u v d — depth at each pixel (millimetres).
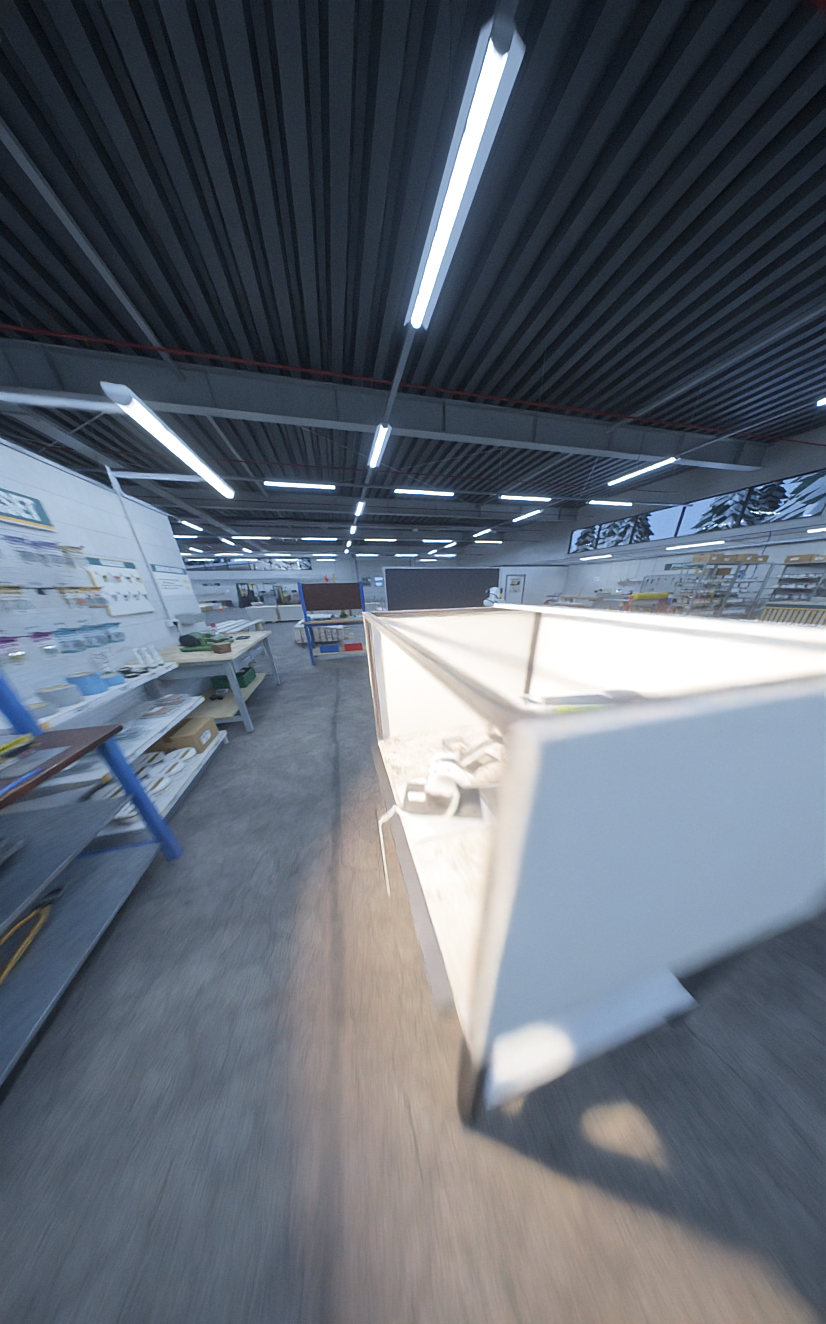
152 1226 542
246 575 22380
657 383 4880
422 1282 494
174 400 4430
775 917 472
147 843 1243
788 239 2856
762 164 2355
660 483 9639
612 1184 571
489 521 14988
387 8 1676
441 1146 613
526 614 1081
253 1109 662
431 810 748
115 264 2947
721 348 4266
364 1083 693
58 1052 751
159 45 1828
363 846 1332
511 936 239
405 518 14189
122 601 2003
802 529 6911
